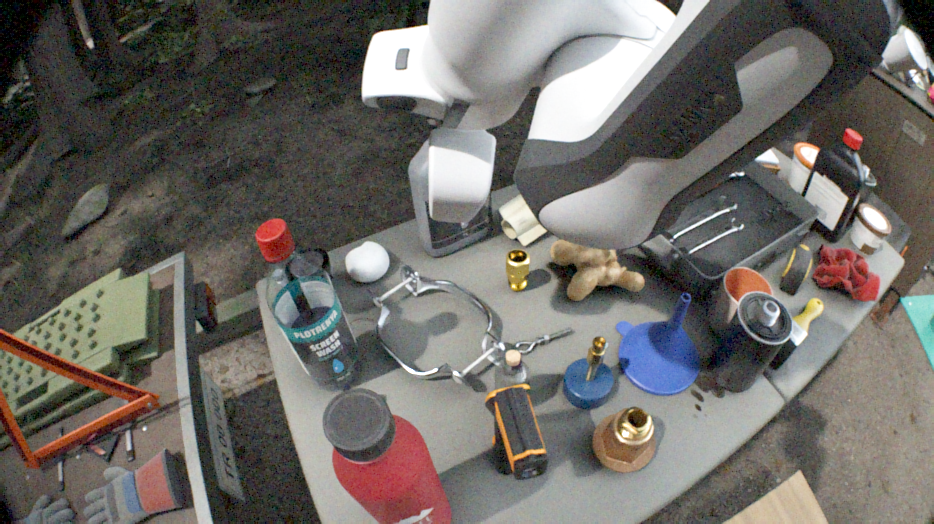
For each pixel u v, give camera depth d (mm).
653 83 149
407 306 670
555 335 610
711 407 530
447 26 236
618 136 181
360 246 761
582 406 542
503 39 227
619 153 190
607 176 209
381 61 322
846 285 594
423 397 571
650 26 226
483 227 736
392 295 686
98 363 673
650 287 669
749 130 146
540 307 656
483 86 289
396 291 690
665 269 642
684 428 516
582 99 231
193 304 942
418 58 318
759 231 699
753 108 134
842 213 661
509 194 831
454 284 656
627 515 453
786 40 101
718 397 537
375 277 692
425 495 343
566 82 240
